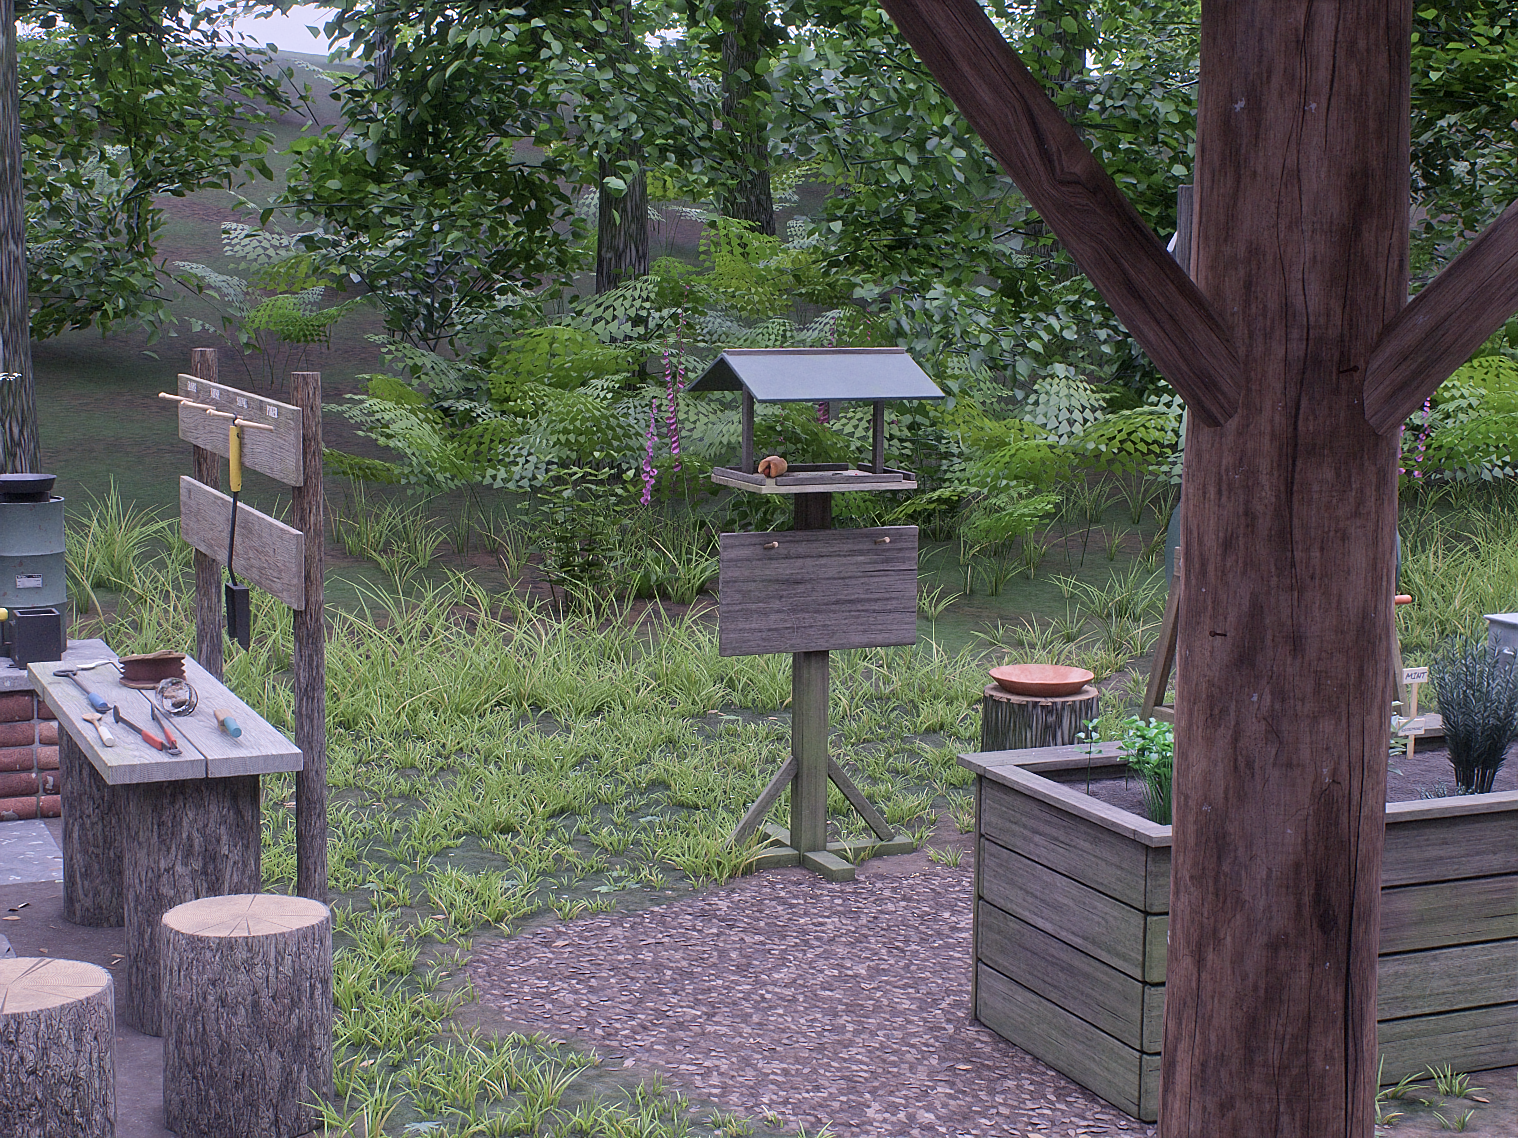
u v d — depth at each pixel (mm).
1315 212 2422
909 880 6815
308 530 5395
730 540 6722
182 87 22160
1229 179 2459
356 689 9181
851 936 6261
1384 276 2452
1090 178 2371
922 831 7310
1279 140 2422
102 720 5693
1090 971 5118
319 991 4852
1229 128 2456
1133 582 11429
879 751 8517
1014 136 2340
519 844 7167
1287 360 2443
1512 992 5293
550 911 6464
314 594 5420
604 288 16054
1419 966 5181
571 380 14380
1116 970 5032
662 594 11546
